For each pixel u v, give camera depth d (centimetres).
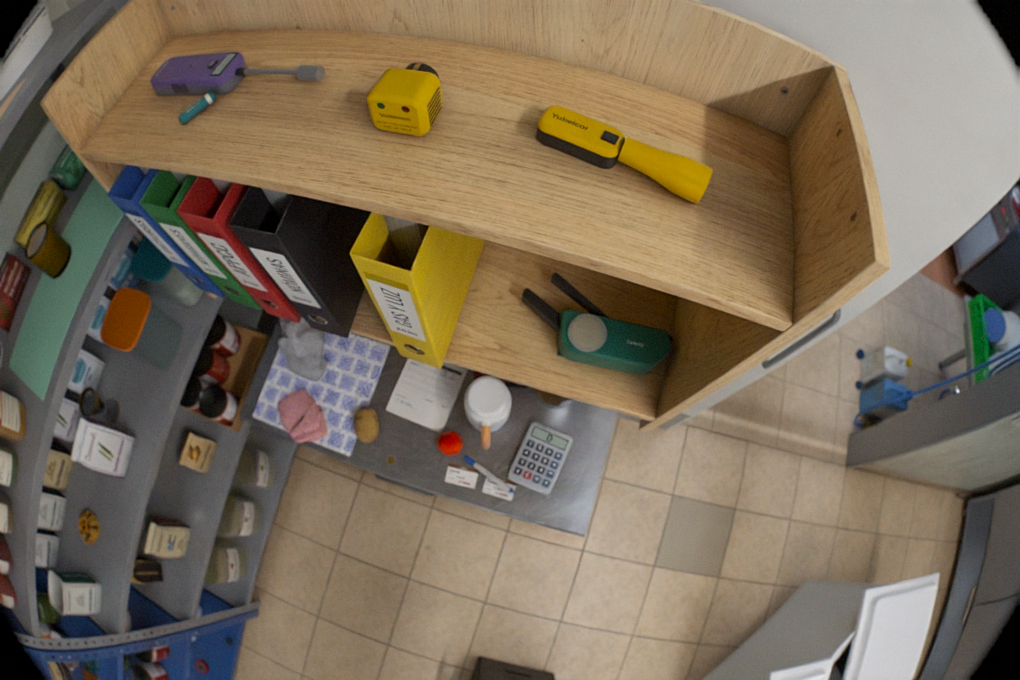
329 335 121.9
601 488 186.6
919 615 99.9
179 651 105.9
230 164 41.8
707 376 57.0
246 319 146.4
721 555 177.0
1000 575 108.6
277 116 44.1
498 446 114.4
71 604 62.8
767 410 199.3
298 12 47.4
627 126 44.5
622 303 81.9
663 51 42.4
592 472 112.9
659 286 39.6
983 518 150.4
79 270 65.6
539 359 78.0
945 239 52.3
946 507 180.0
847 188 31.6
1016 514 117.2
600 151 40.4
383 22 47.7
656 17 38.8
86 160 45.9
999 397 97.3
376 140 42.8
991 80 24.9
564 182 41.6
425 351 70.4
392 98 38.7
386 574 171.6
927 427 137.7
